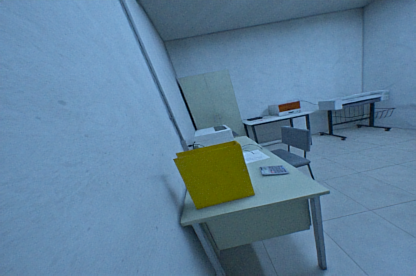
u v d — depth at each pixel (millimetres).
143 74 781
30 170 190
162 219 467
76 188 239
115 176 333
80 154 267
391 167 1505
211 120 2342
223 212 574
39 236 177
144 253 339
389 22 2182
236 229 680
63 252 195
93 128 318
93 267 224
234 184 609
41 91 238
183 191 765
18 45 228
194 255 618
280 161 912
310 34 2460
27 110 210
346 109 2945
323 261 753
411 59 2095
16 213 166
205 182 585
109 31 558
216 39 2350
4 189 163
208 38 2335
